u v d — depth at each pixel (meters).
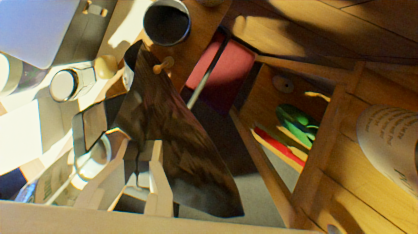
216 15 0.318
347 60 0.397
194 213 0.877
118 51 0.332
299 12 0.334
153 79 0.188
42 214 0.069
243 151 0.920
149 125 0.128
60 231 0.063
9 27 0.265
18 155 0.259
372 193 0.285
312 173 0.348
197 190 0.125
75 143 0.221
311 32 0.379
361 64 0.349
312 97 0.741
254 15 0.493
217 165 0.143
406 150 0.238
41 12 0.263
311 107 0.730
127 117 0.112
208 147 0.153
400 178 0.246
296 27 0.401
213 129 0.979
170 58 0.286
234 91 0.781
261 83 0.795
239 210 0.130
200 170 0.132
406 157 0.236
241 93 1.009
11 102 0.342
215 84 0.798
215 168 0.140
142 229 0.063
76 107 0.313
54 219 0.067
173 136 0.138
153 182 0.089
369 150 0.288
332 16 0.284
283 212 0.349
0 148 0.268
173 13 0.332
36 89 0.340
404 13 0.199
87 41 0.298
